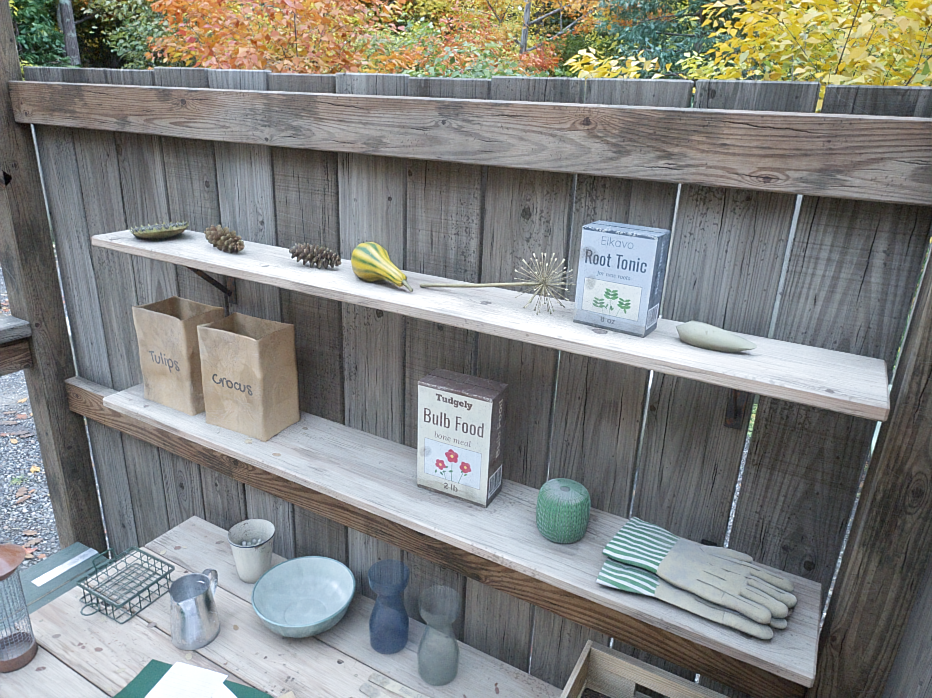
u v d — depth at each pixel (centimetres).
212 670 117.1
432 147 98.7
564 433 105.8
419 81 100.8
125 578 138.1
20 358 165.2
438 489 104.0
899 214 75.3
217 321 120.0
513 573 114.7
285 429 122.1
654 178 84.0
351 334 122.8
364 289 96.0
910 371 71.6
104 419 168.5
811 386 68.4
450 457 101.0
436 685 115.9
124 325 158.8
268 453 113.9
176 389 127.0
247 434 119.4
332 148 108.0
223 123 118.5
